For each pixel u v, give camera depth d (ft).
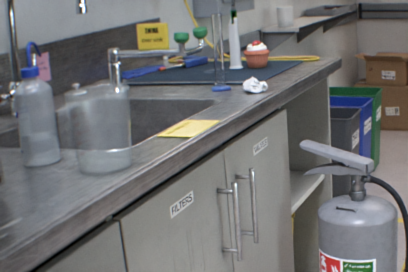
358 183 5.445
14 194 3.132
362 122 11.728
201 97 5.216
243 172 4.866
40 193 3.125
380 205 5.460
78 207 2.905
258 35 10.398
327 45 14.427
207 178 4.298
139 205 3.536
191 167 4.157
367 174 5.384
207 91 5.455
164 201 3.776
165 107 5.274
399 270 8.934
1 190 3.205
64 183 3.258
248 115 4.671
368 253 5.357
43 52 5.572
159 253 3.753
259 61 6.373
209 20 8.869
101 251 3.193
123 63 6.840
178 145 3.798
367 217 5.310
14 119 4.915
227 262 4.685
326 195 7.511
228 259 4.699
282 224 5.764
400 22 16.585
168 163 3.625
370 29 16.882
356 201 5.497
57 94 5.827
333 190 11.250
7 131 4.537
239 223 4.479
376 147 13.086
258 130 5.095
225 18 9.351
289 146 7.454
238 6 8.864
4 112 5.160
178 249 3.972
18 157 3.804
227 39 9.364
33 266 2.792
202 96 5.255
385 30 16.772
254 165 5.063
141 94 5.517
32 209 2.910
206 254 4.350
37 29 5.556
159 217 3.731
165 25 5.392
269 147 5.346
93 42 6.287
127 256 3.427
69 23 5.995
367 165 5.339
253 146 5.012
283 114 5.615
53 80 5.750
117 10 6.752
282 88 5.392
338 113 11.610
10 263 2.439
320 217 5.491
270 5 11.002
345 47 15.927
